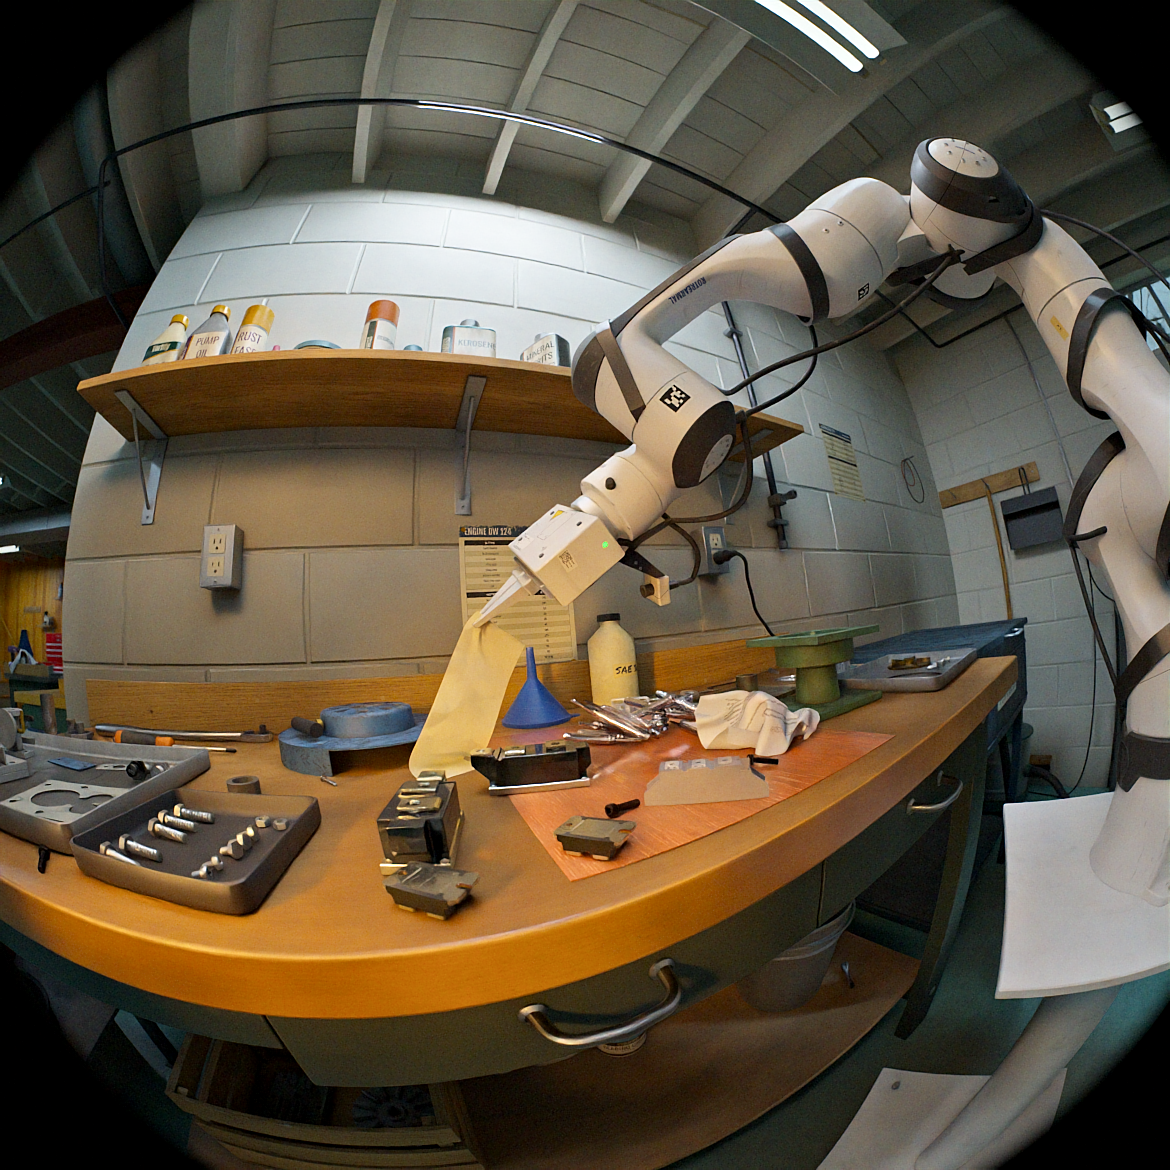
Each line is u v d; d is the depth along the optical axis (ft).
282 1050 0.944
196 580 1.741
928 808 1.120
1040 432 3.858
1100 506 0.635
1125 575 0.557
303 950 0.352
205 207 1.721
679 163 3.241
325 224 2.275
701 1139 0.739
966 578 5.357
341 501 2.193
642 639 2.889
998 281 3.325
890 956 1.768
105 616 1.394
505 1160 0.618
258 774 1.114
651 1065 1.366
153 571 1.605
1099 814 0.632
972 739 1.542
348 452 2.243
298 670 1.955
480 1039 0.517
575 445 2.901
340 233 2.330
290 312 2.131
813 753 1.112
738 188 3.287
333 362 1.643
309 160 2.203
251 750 1.417
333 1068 0.357
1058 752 3.549
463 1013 0.525
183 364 1.249
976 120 1.233
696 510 3.260
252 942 0.327
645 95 2.331
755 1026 1.547
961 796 1.584
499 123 2.562
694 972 0.739
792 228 0.905
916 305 4.771
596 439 2.942
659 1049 1.497
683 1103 1.028
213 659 1.733
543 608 2.613
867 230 0.813
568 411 2.510
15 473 3.260
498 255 2.921
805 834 0.723
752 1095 0.987
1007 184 0.416
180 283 1.692
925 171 0.567
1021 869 0.677
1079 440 3.252
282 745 1.256
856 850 1.029
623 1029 0.512
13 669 3.332
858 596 4.074
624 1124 0.913
